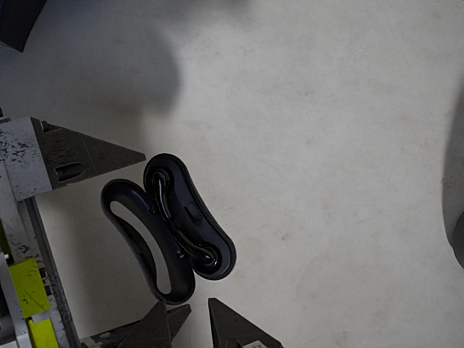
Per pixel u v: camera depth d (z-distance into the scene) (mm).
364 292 587
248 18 601
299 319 586
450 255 589
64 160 475
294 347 584
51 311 474
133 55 599
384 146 594
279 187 592
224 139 595
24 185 462
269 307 586
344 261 588
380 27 600
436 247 589
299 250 589
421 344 584
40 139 467
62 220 591
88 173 483
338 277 588
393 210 591
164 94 597
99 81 598
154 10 601
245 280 588
